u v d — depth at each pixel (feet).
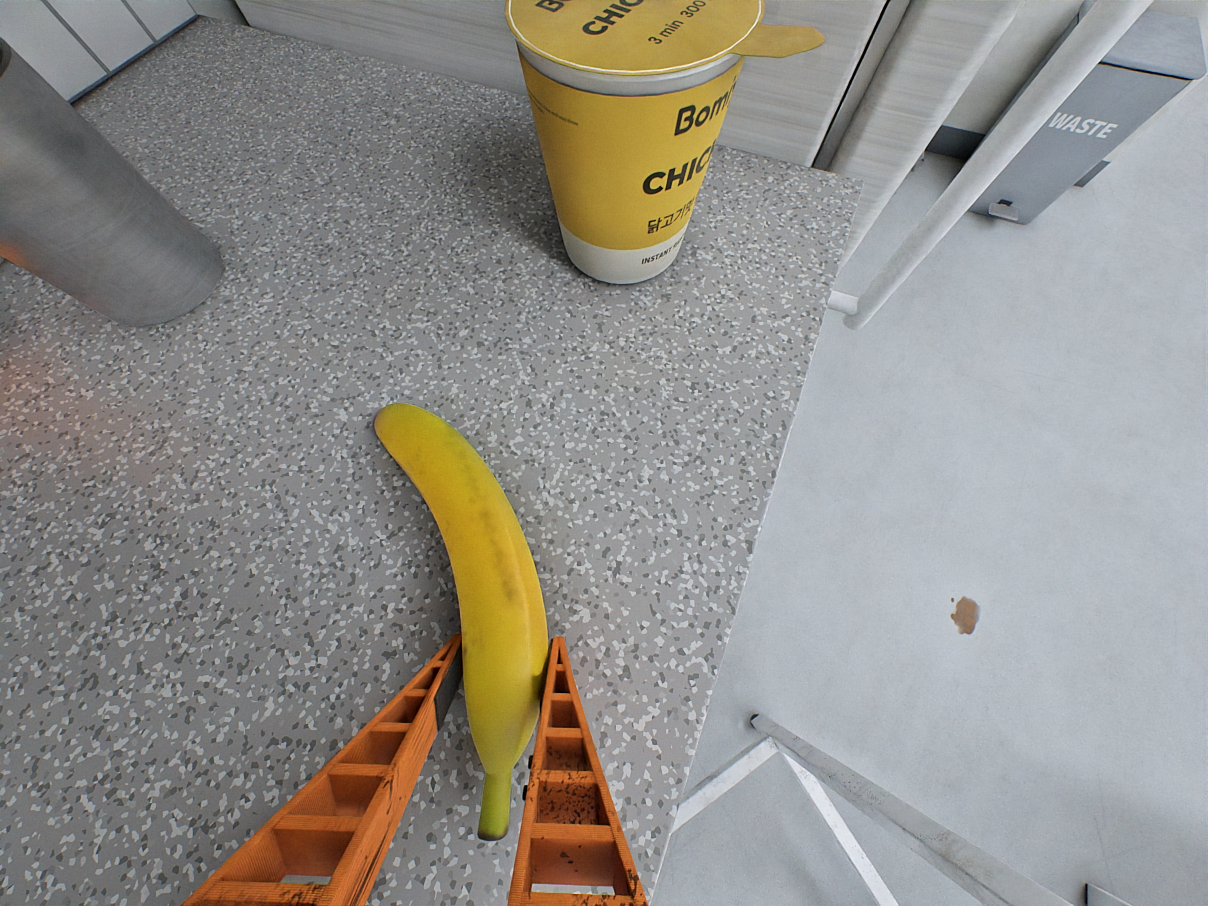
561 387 0.710
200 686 0.548
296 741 0.522
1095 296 4.344
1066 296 4.351
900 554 3.394
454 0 0.967
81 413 0.709
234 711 0.536
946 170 5.117
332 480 0.654
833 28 0.756
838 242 0.823
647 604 0.575
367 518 0.629
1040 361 4.059
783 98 0.874
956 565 3.353
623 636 0.560
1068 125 3.910
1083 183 4.921
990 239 4.674
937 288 4.425
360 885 0.304
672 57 0.456
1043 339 4.155
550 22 0.488
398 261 0.827
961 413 3.864
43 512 0.643
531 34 0.480
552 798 0.356
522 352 0.738
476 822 0.488
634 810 0.489
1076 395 3.911
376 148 0.962
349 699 0.539
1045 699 2.991
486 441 0.674
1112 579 3.289
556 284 0.796
